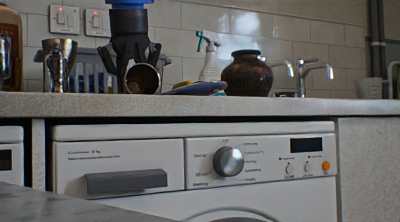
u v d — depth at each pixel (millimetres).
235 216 752
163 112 665
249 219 720
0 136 566
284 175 791
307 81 1613
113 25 743
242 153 749
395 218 943
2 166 563
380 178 927
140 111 646
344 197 871
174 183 682
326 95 1657
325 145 845
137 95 646
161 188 671
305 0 1644
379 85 1469
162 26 1333
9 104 559
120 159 641
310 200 826
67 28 1181
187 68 1368
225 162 703
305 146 818
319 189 839
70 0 1199
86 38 1215
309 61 1508
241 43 1475
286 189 799
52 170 611
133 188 622
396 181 951
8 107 558
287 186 801
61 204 346
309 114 811
